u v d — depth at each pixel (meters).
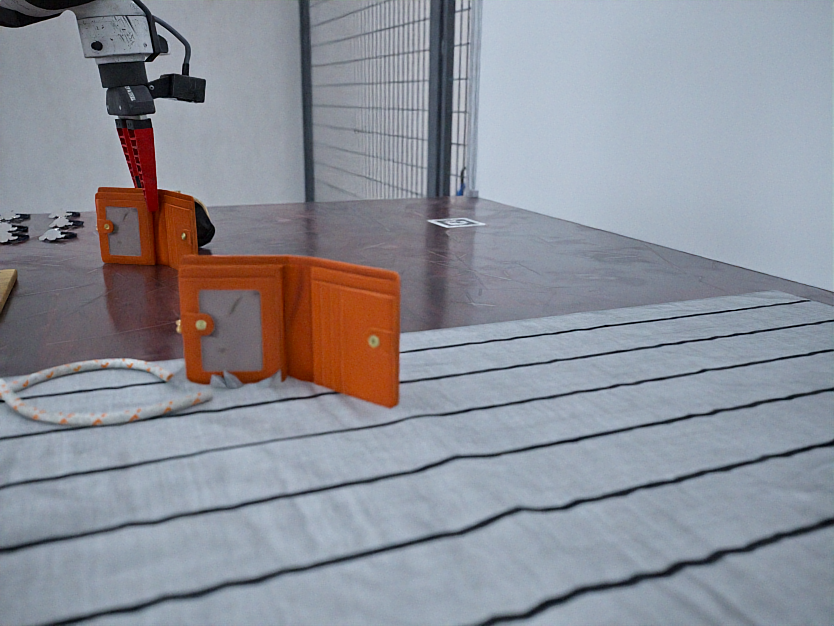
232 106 3.958
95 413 0.551
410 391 0.600
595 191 1.387
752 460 0.492
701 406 0.578
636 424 0.544
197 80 0.991
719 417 0.559
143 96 0.936
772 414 0.565
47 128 3.651
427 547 0.391
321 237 1.270
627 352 0.701
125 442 0.506
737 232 1.079
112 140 3.779
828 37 0.914
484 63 1.736
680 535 0.405
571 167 1.451
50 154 3.688
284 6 3.919
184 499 0.435
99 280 0.954
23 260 1.063
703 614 0.343
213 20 3.805
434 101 2.389
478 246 1.209
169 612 0.339
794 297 0.910
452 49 2.298
